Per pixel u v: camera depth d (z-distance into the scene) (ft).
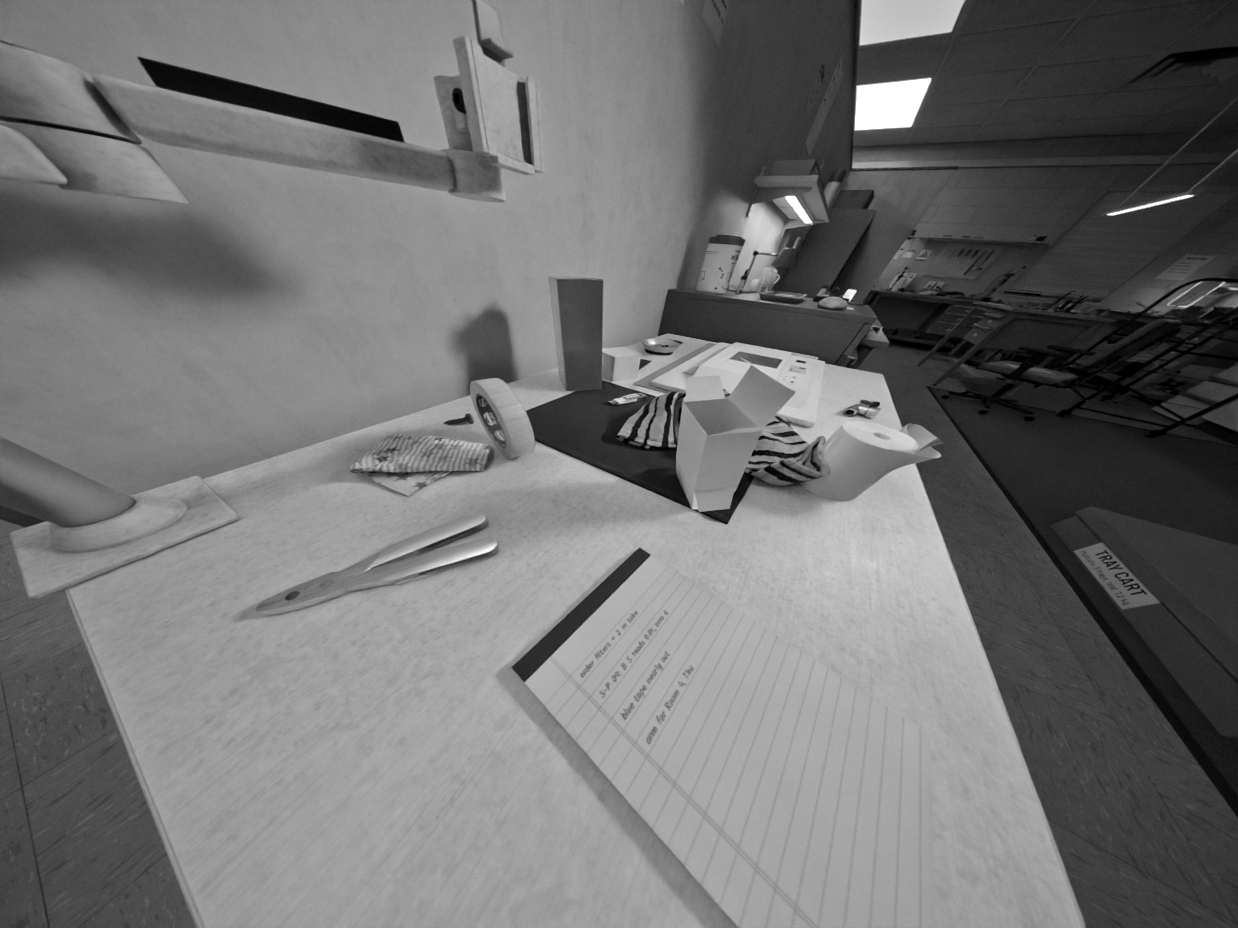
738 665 0.600
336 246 1.022
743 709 0.541
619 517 0.942
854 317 2.549
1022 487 4.980
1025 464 5.662
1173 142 9.470
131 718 0.484
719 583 0.775
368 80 0.899
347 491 0.942
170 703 0.503
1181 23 5.747
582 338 1.520
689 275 3.414
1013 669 2.559
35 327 0.695
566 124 1.437
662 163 2.113
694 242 3.105
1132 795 1.962
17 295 0.662
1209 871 1.721
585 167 1.638
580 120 1.482
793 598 0.756
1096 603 3.185
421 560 0.725
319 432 1.261
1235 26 5.703
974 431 6.783
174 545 0.742
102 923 1.341
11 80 0.422
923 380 10.046
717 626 0.661
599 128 1.587
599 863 0.405
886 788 0.471
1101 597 3.255
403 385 1.444
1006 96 8.380
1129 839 1.799
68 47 0.587
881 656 0.657
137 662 0.544
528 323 1.872
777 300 2.956
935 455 0.940
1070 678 2.535
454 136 0.691
